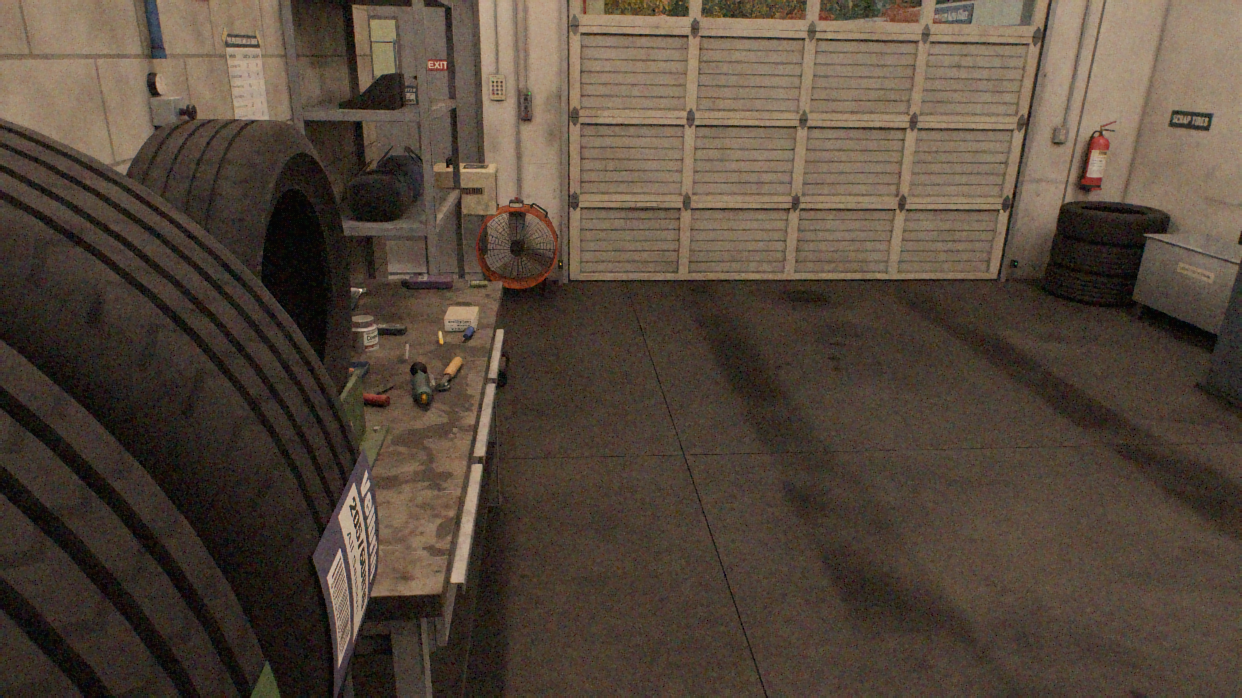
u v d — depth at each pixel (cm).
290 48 268.4
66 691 27.5
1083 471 350.4
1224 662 239.4
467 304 262.6
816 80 592.3
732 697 222.2
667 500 320.2
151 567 33.7
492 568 275.6
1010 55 598.1
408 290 276.6
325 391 59.2
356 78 357.4
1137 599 266.9
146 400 43.4
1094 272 586.7
